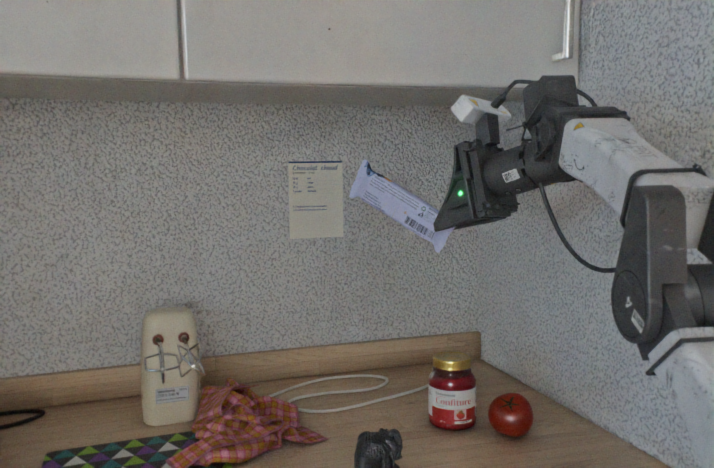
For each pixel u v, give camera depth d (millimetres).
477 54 1029
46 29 855
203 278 1265
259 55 934
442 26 1009
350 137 1327
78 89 1013
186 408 1100
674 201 529
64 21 860
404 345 1378
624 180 606
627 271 560
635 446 1008
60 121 1173
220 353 1287
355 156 1333
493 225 1364
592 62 1061
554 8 1061
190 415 1104
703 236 570
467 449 988
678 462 932
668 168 580
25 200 1168
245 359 1283
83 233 1198
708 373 500
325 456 968
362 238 1351
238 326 1292
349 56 971
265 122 1275
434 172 1385
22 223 1169
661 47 928
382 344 1363
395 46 990
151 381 1083
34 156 1166
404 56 995
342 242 1340
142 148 1215
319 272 1331
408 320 1396
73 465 949
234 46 923
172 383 1090
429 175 1383
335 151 1320
